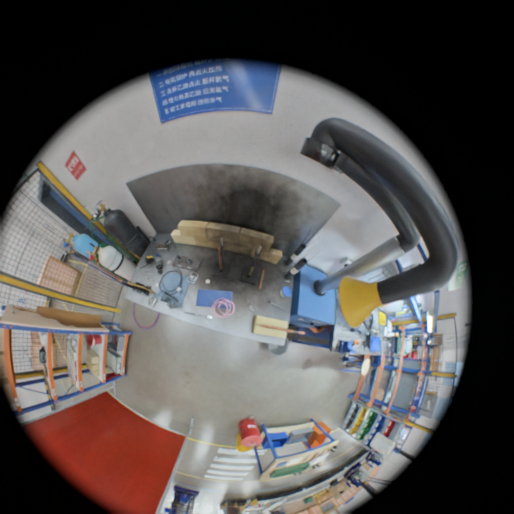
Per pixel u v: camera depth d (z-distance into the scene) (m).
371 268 0.281
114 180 0.262
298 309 0.727
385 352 0.642
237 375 1.380
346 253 0.544
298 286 0.788
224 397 1.293
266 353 1.457
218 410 1.231
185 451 0.904
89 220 0.502
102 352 0.839
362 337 0.714
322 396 1.245
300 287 0.763
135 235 0.736
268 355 1.451
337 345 0.703
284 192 0.379
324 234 0.520
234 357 1.439
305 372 1.380
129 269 1.099
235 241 0.742
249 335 0.740
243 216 0.629
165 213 0.670
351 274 0.417
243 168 0.309
